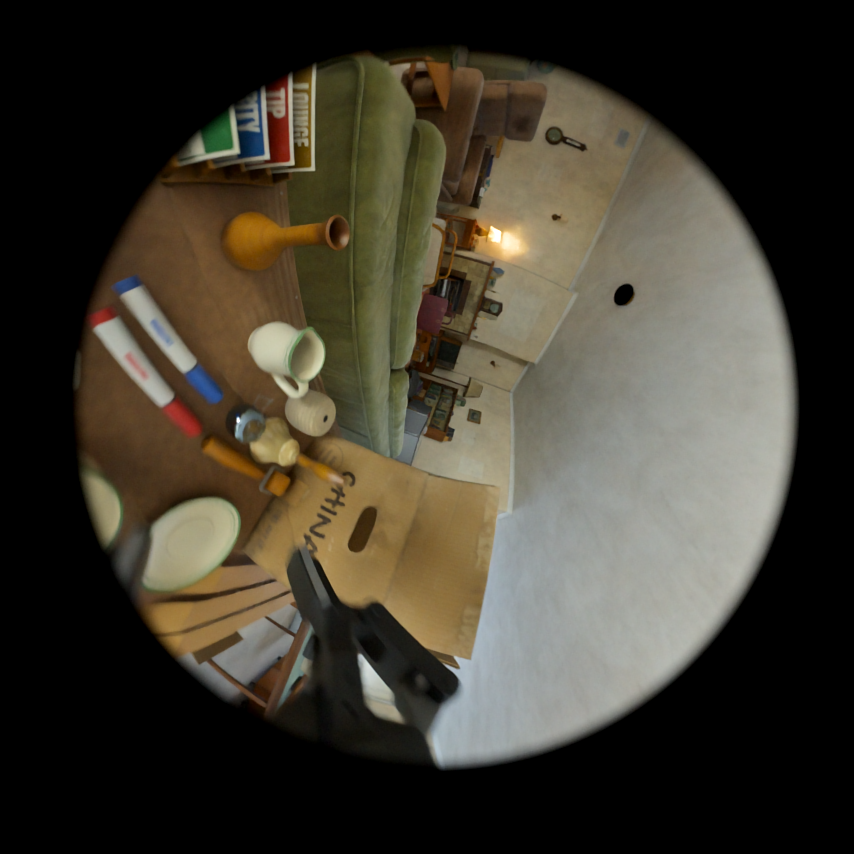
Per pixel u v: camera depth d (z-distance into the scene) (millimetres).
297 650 396
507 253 2257
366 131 89
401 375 592
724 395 347
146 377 50
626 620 385
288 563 64
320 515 251
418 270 331
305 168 73
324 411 263
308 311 309
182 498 90
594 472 1207
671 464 584
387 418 691
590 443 1375
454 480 340
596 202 1235
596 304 1634
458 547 246
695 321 507
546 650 633
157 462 67
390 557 236
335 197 151
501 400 3963
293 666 330
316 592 50
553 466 1830
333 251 213
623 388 1124
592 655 386
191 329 82
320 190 142
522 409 3307
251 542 181
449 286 2498
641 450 826
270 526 209
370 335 356
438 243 735
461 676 1021
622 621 399
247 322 139
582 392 1701
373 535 255
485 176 1338
